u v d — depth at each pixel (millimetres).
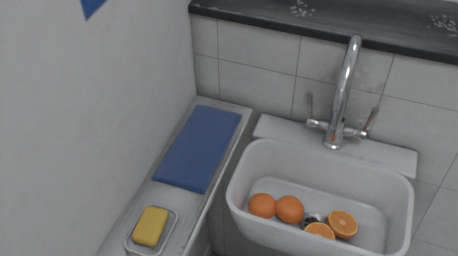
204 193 1004
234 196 1050
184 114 1180
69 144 729
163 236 928
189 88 1187
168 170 1038
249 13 1015
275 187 1172
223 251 1822
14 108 593
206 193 1007
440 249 1336
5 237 640
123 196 966
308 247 983
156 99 1006
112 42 777
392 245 1001
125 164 938
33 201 678
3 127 583
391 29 967
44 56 623
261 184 1179
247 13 1015
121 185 944
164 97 1045
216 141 1099
